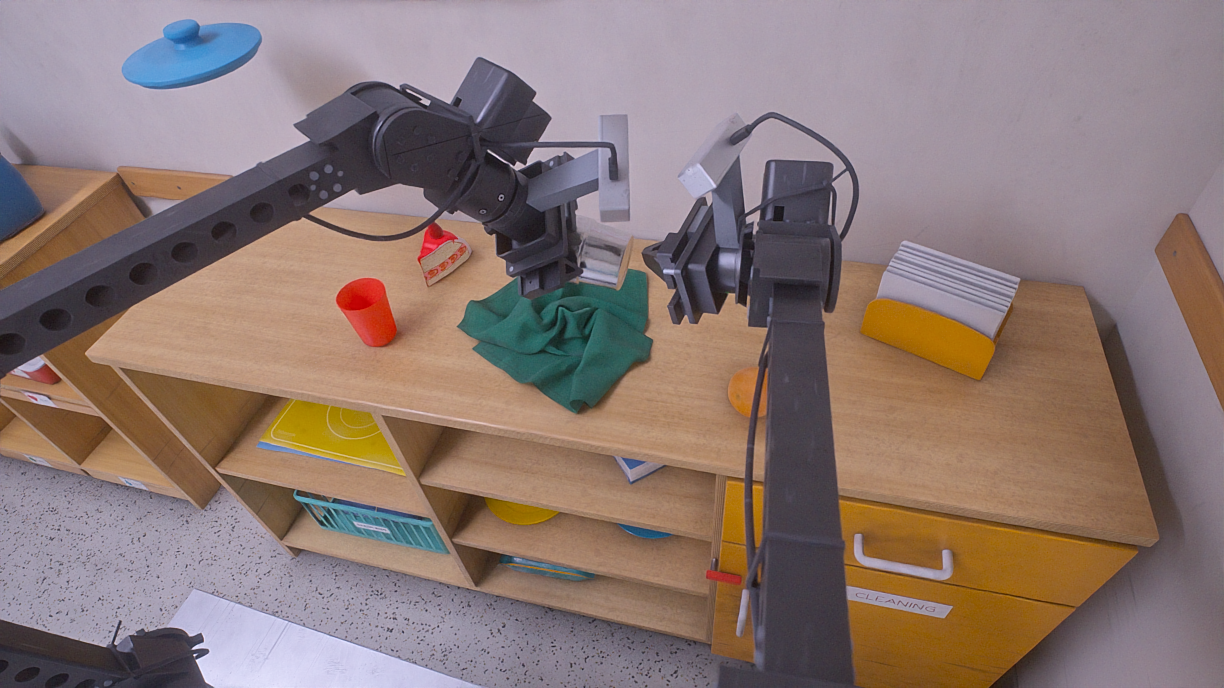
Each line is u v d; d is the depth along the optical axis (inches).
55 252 50.68
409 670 30.36
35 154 56.16
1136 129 33.42
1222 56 30.12
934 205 39.35
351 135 18.42
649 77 37.95
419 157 19.54
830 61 34.83
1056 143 34.95
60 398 56.59
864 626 42.42
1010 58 32.54
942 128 35.92
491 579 57.69
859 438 33.85
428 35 39.36
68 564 65.00
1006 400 34.80
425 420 37.31
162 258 16.63
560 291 40.93
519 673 55.52
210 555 64.75
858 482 32.16
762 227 21.64
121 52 45.82
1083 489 31.04
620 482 43.45
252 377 39.60
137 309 44.62
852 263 42.87
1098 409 34.01
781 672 9.42
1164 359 36.32
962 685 45.59
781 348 16.03
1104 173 35.44
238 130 48.51
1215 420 31.43
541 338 38.60
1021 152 35.77
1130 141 33.91
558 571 55.96
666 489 42.87
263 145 48.99
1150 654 33.78
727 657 55.28
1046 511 30.44
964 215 39.33
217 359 40.83
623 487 43.18
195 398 49.95
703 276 23.59
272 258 47.40
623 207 21.29
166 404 47.51
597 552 49.46
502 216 23.21
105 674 21.83
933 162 37.44
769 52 35.28
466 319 41.57
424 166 19.81
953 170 37.48
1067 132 34.40
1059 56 31.92
